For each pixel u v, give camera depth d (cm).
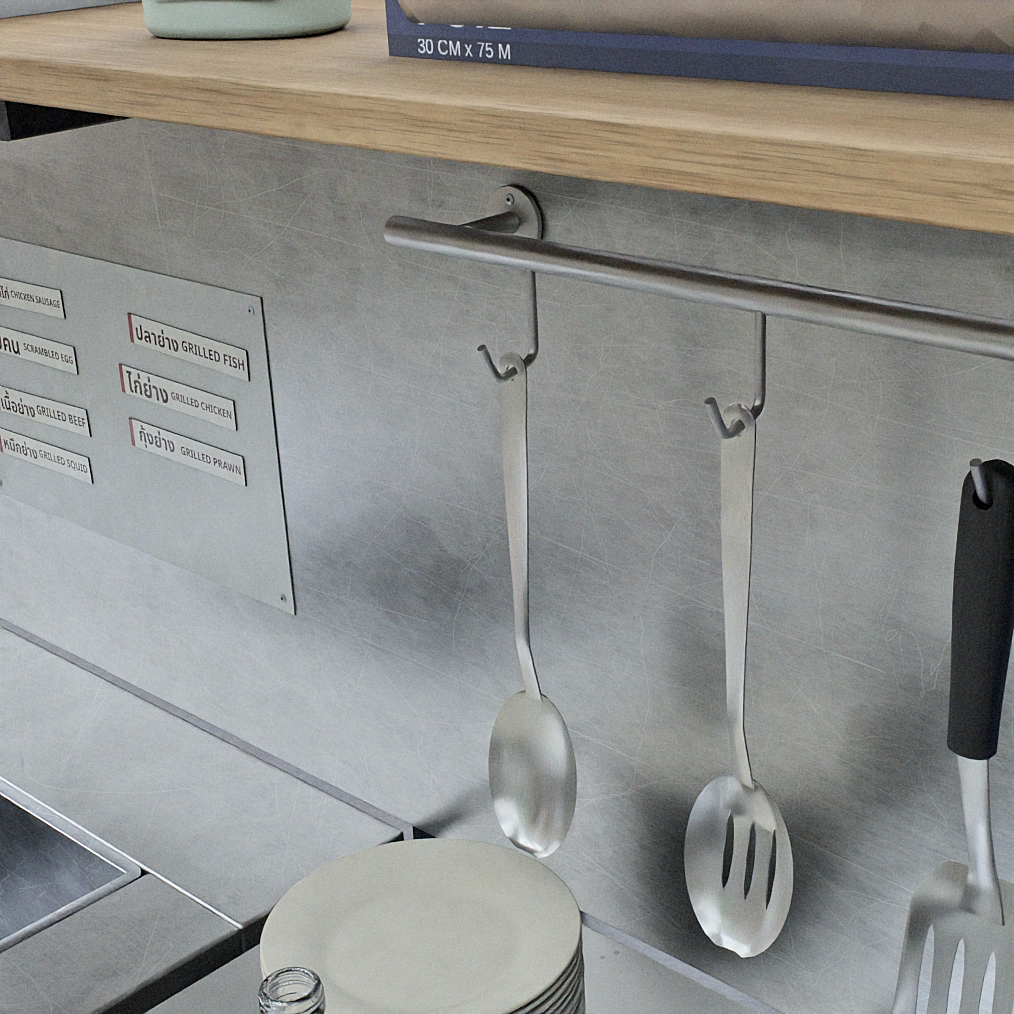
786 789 89.2
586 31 58.7
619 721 96.6
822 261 77.5
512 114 53.1
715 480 86.0
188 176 109.0
